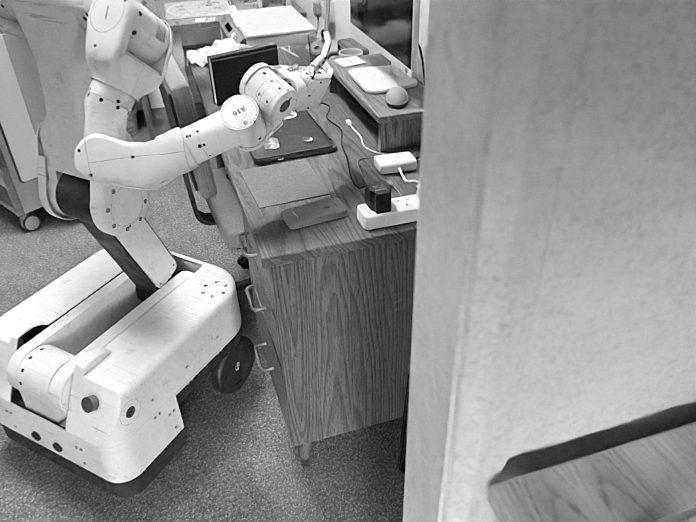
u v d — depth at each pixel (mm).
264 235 1313
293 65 2136
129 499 1645
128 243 1619
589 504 651
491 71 431
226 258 2551
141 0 1765
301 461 1706
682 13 453
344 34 2552
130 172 1187
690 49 473
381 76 1777
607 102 477
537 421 689
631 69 467
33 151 2530
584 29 416
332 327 1425
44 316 1678
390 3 1573
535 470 746
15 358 1563
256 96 1246
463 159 488
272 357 1633
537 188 480
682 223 581
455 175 507
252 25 2551
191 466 1726
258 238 1304
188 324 1638
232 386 1905
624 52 456
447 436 652
